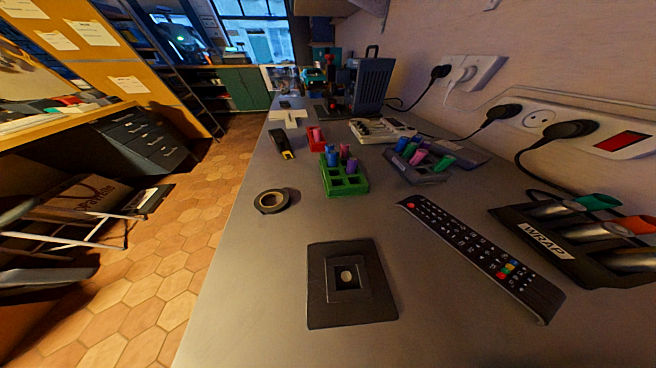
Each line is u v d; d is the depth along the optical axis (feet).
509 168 1.000
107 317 2.240
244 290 0.497
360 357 0.386
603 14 0.685
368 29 2.675
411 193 0.831
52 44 3.474
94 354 1.964
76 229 3.326
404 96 2.081
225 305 0.468
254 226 0.681
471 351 0.392
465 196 0.811
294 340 0.410
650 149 0.587
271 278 0.523
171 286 2.532
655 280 0.440
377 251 0.591
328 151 0.821
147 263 2.815
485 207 0.753
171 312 2.278
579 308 0.456
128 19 3.897
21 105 2.566
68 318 2.235
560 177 0.890
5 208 2.035
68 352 1.980
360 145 1.264
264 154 1.164
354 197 0.812
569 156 0.846
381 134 1.228
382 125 1.399
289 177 0.947
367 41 2.786
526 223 0.608
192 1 9.046
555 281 0.509
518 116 0.929
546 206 0.579
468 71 1.114
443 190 0.847
